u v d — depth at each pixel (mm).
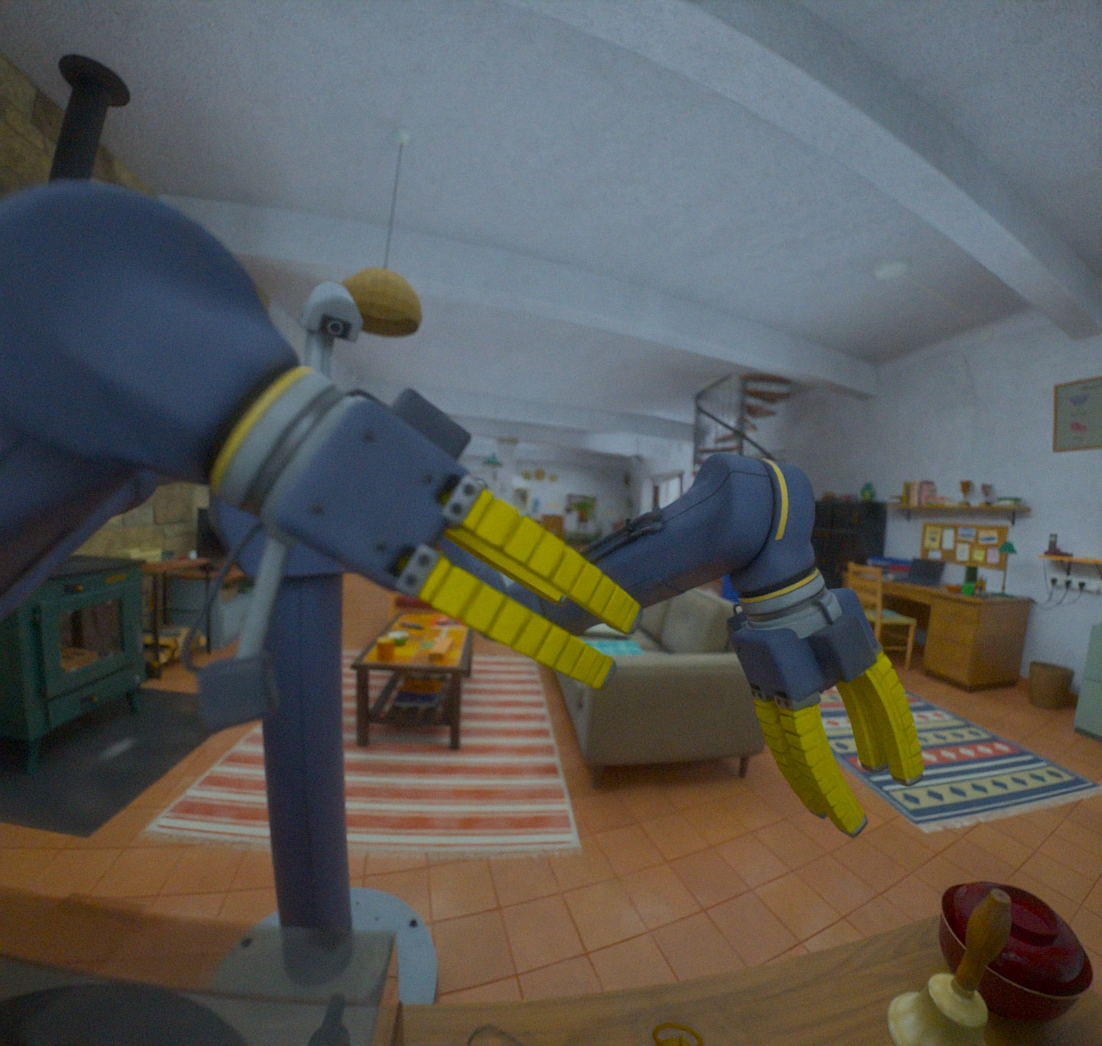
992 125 1348
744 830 1384
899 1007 249
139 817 1161
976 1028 199
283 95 1572
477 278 2807
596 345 4521
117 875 937
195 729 1720
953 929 273
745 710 1629
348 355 5185
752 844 1312
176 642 2287
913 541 3726
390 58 1431
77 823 1069
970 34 1033
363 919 853
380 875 1118
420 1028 252
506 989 822
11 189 1328
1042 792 1437
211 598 135
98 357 97
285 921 677
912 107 1303
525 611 151
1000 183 1555
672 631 2120
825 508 4519
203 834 1152
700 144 1793
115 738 1538
